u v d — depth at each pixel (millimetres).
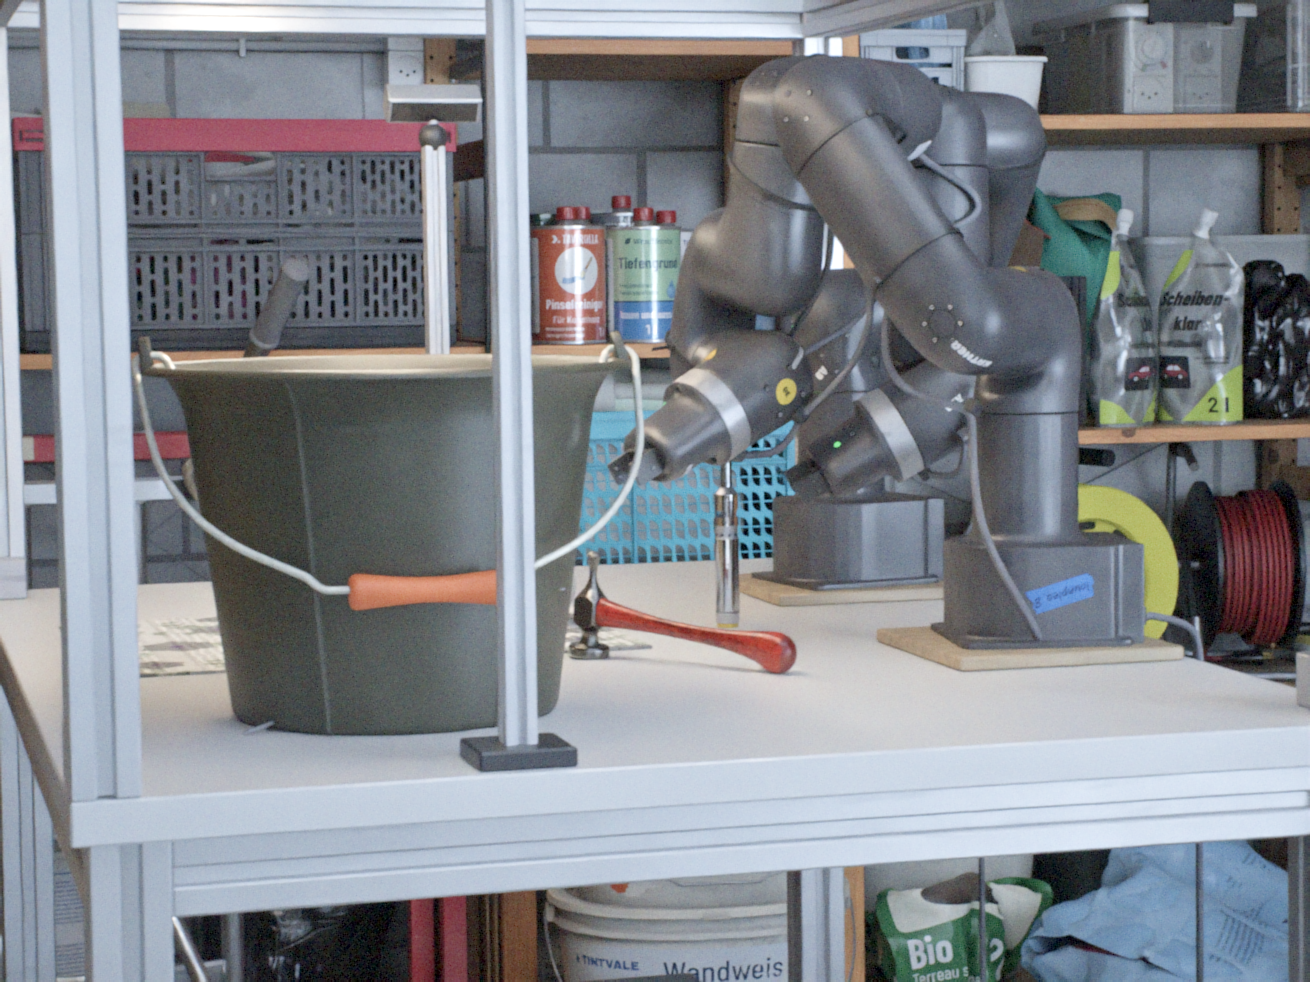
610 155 4129
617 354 1921
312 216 3534
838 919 2874
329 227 3552
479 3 2719
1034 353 2096
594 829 1702
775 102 2114
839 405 2523
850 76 2095
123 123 3460
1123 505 3925
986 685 2001
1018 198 2447
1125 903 3672
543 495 1834
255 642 1835
